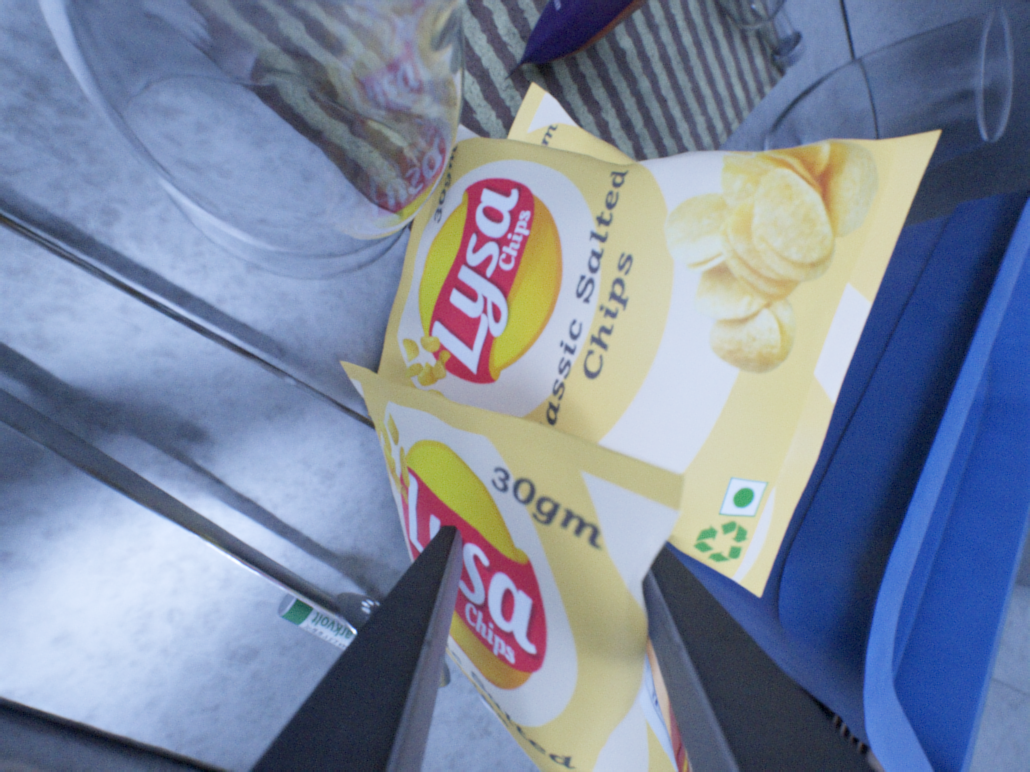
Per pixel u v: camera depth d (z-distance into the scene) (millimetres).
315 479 162
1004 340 348
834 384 98
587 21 149
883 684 154
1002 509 314
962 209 280
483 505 90
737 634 69
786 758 51
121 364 130
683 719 66
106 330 127
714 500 101
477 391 130
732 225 91
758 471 100
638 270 99
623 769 98
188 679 145
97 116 123
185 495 141
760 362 95
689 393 96
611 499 62
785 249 91
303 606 154
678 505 53
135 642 137
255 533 153
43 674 126
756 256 91
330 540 167
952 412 177
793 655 231
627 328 100
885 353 236
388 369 166
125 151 127
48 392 122
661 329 97
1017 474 324
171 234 134
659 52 240
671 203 96
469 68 179
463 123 179
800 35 285
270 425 153
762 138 312
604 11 144
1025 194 259
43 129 117
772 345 94
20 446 120
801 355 97
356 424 169
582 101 213
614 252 102
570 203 110
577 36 156
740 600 225
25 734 121
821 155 90
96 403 127
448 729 204
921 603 303
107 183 125
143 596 137
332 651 171
